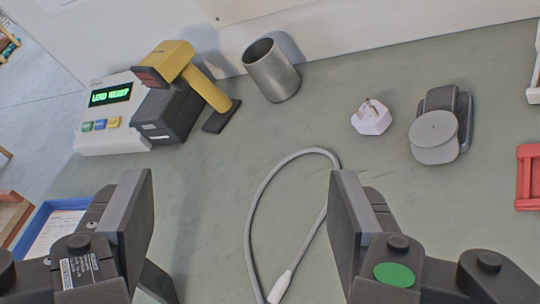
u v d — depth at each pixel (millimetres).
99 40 1131
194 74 897
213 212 807
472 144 626
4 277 102
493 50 708
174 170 945
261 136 868
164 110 950
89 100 1179
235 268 705
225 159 881
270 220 728
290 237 687
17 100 4840
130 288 126
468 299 107
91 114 1157
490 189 575
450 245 557
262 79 865
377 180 670
